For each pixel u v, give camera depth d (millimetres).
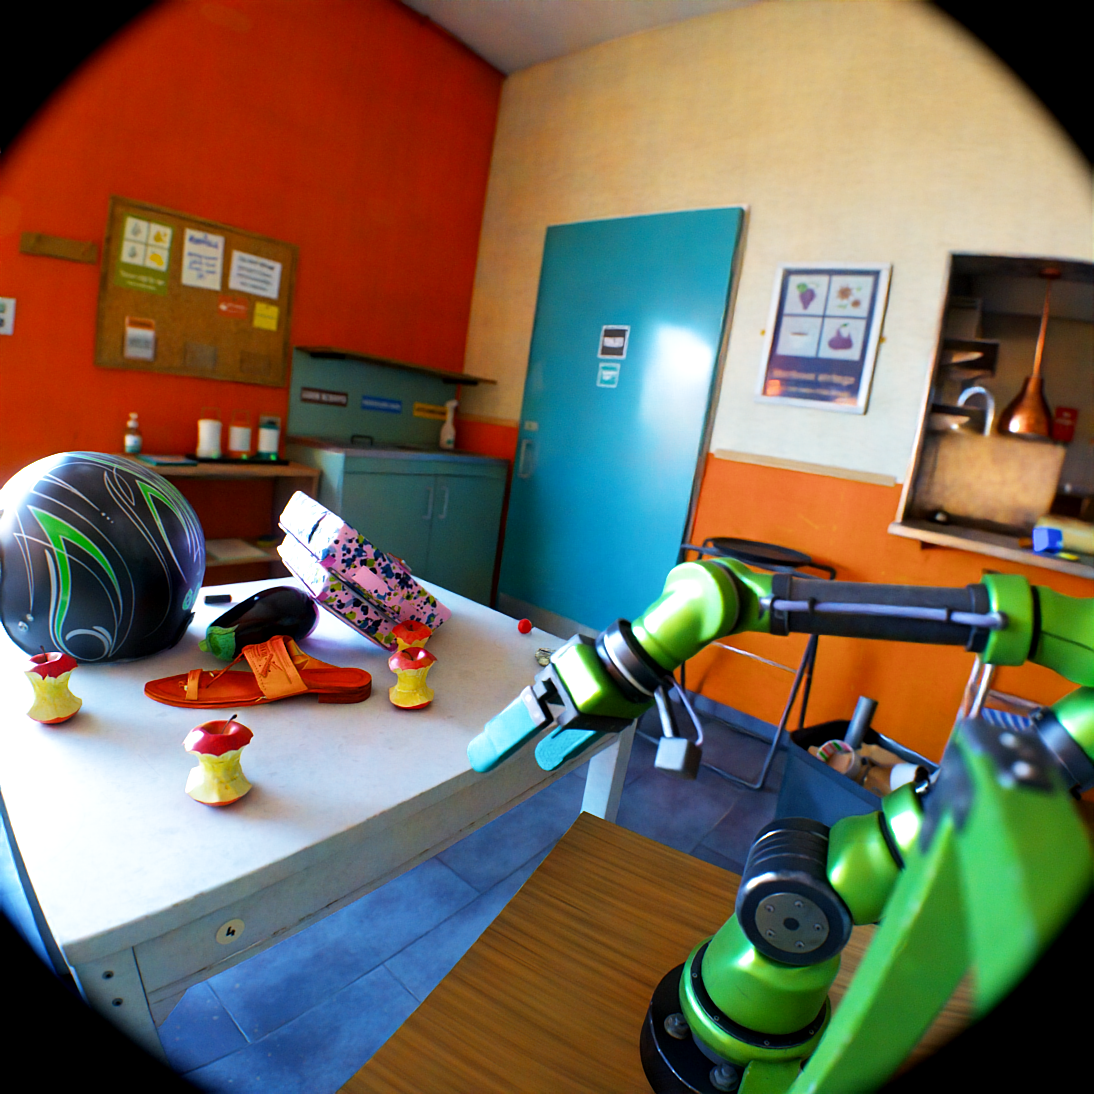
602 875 703
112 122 1713
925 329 1866
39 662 546
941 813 187
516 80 2920
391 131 2567
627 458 2577
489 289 3118
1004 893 116
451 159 2866
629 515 2586
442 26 2571
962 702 1800
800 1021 397
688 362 2371
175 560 706
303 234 2386
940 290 1824
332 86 2291
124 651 691
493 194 3065
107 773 495
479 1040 466
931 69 1735
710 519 2405
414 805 556
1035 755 170
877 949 209
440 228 2926
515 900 644
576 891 670
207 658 760
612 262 2568
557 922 619
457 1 2364
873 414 1994
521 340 2995
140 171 1842
